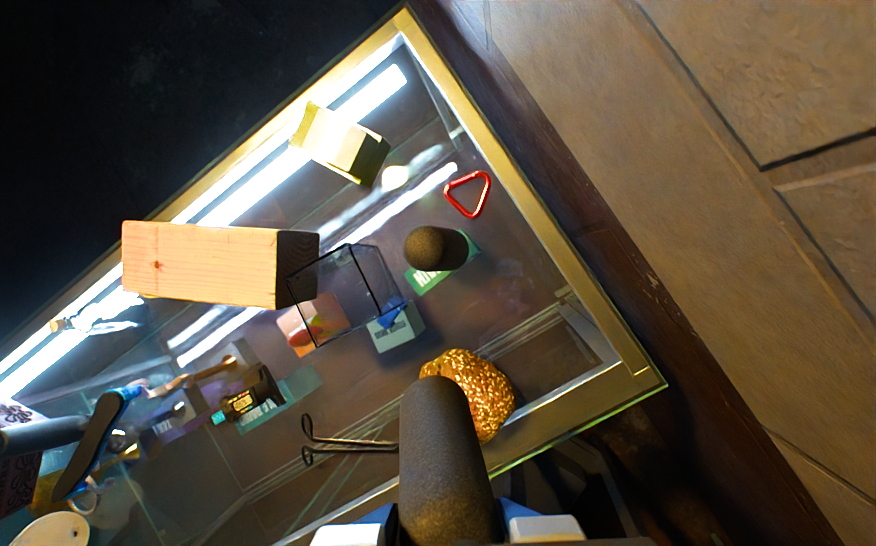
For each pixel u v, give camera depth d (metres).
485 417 0.387
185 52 1.585
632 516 0.890
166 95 1.612
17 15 1.762
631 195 0.243
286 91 1.497
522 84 0.311
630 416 1.284
